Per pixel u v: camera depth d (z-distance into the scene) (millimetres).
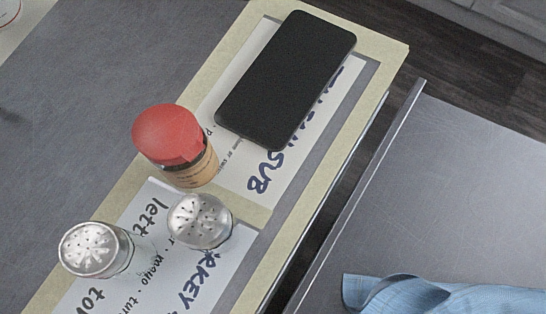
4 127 537
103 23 571
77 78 537
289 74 451
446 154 661
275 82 448
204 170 380
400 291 570
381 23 1672
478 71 1616
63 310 394
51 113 522
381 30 1663
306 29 466
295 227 415
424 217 634
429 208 638
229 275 403
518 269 614
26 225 454
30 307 394
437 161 658
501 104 1579
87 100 513
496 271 613
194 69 482
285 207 422
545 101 1583
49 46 585
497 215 635
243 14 481
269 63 454
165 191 425
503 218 634
